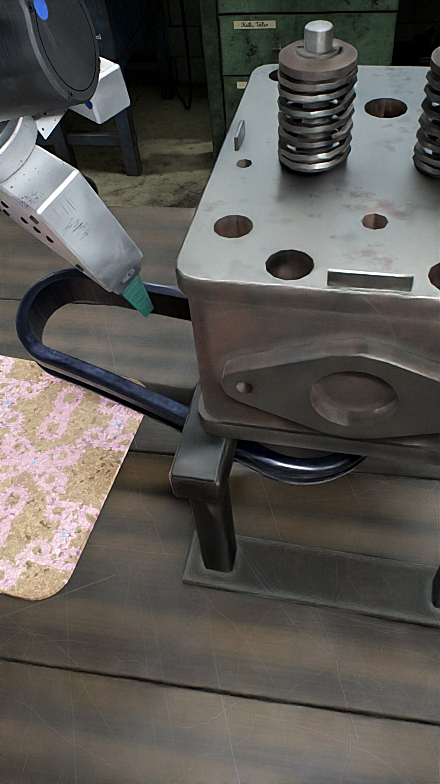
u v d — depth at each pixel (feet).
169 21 8.716
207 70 6.810
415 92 1.115
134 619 1.376
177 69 9.209
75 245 1.203
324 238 0.864
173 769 1.186
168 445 1.671
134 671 1.305
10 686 1.304
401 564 1.392
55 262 2.216
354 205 0.909
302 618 1.351
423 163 0.939
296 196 0.934
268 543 1.448
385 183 0.939
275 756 1.187
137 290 1.488
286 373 0.898
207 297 0.848
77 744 1.225
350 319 0.833
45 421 1.734
